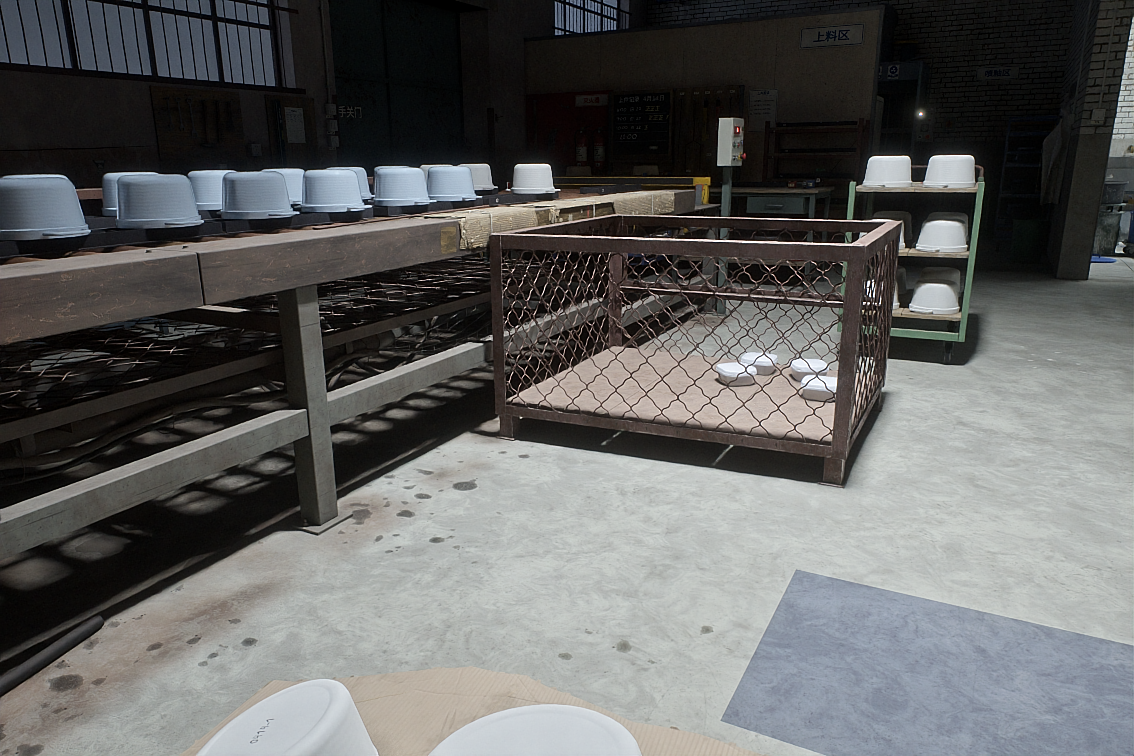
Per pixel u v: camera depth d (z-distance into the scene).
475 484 2.703
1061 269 6.861
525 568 2.148
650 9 12.063
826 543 2.265
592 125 9.024
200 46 5.761
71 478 2.954
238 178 2.688
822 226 3.410
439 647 1.806
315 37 6.464
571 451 2.995
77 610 2.083
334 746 0.991
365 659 1.766
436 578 2.102
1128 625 1.857
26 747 1.512
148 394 1.975
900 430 3.177
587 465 2.857
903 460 2.868
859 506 2.499
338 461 3.088
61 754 1.494
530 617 1.919
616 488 2.657
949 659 1.741
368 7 7.550
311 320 2.257
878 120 8.099
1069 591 2.003
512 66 9.037
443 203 3.645
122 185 2.370
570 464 2.869
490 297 3.285
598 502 2.551
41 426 1.756
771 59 7.962
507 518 2.446
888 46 10.278
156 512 2.659
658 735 1.149
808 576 2.089
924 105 10.358
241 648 1.811
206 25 5.783
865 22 7.486
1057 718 1.556
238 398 2.259
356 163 7.658
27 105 4.633
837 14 7.582
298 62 6.341
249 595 2.031
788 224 3.476
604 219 3.773
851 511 2.465
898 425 3.236
